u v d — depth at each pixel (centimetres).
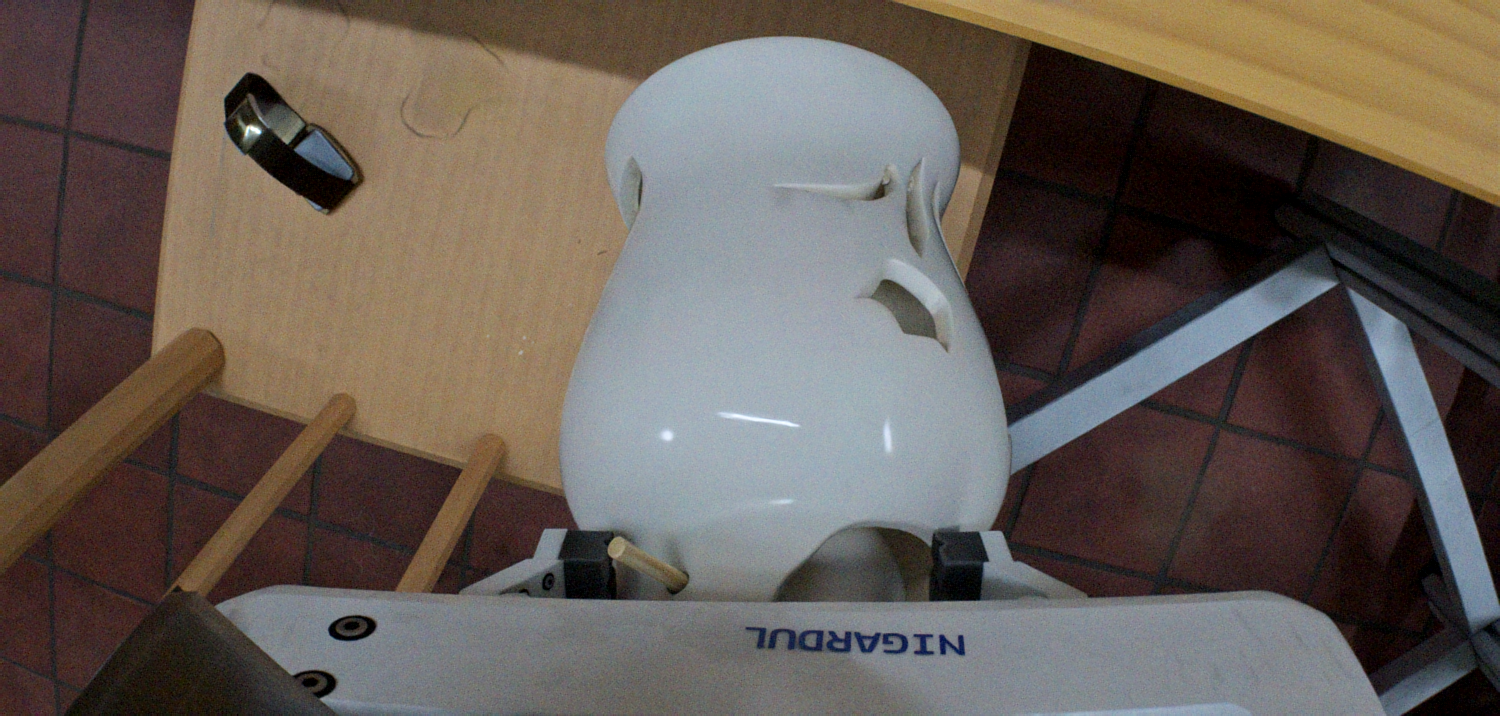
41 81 101.2
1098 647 19.1
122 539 114.8
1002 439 27.2
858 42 53.4
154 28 99.3
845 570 25.5
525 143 55.5
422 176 56.2
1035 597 22.3
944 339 26.8
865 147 29.7
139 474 112.4
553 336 58.2
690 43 53.8
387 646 19.0
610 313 27.7
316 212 57.0
